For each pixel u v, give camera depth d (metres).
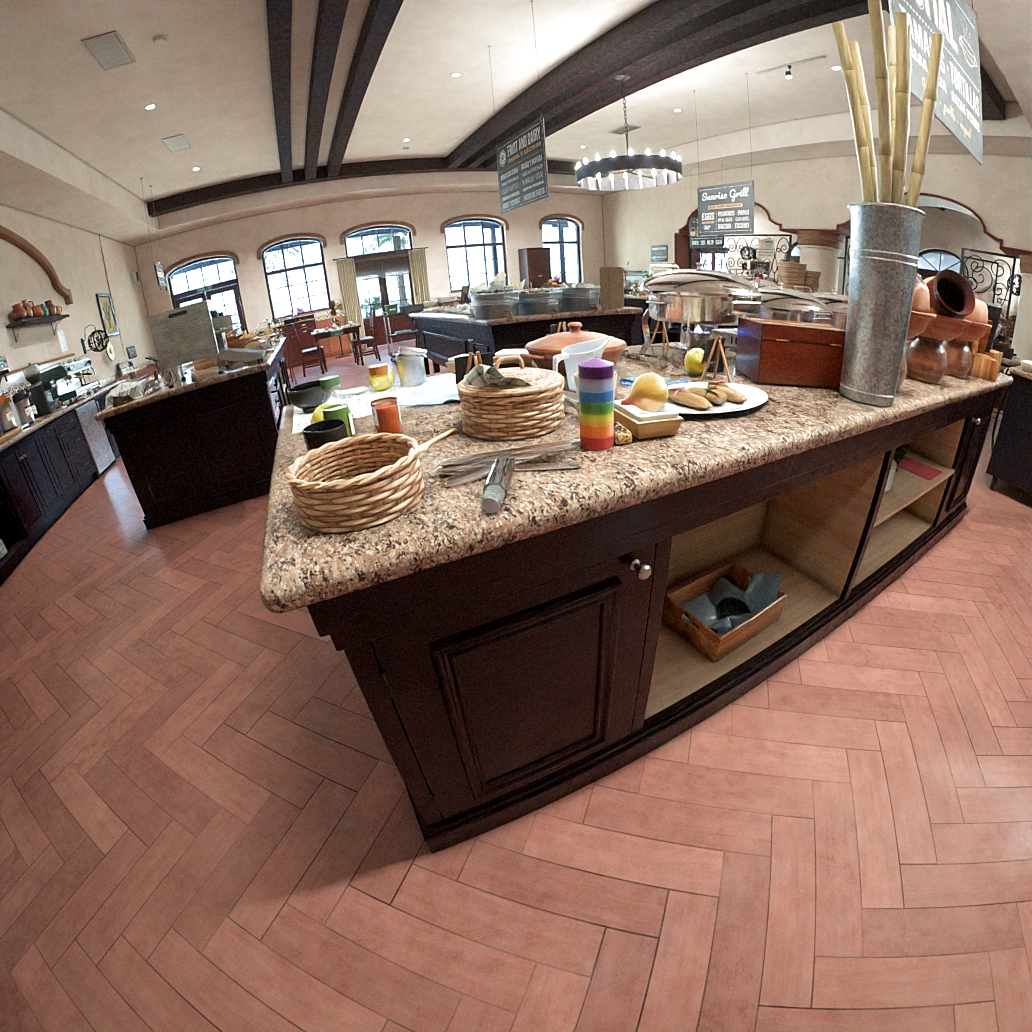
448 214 9.527
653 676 1.331
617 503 0.666
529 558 0.699
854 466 1.350
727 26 2.496
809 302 1.439
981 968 0.464
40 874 0.746
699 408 0.934
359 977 0.717
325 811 1.103
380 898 0.894
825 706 1.258
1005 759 0.893
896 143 0.657
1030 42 1.049
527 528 0.616
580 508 0.641
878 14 0.458
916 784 0.942
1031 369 1.878
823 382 1.130
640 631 0.953
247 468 2.963
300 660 1.640
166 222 6.429
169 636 1.766
